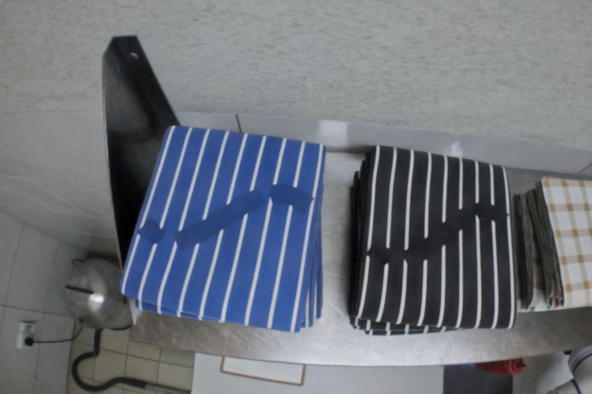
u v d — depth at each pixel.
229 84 0.381
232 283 0.311
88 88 0.392
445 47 0.299
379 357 0.382
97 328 1.362
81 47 0.323
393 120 0.421
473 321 0.313
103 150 0.557
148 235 0.329
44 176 0.705
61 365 1.478
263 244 0.330
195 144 0.370
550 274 0.334
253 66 0.351
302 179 0.358
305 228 0.335
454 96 0.364
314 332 0.396
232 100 0.409
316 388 0.803
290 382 0.807
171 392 1.503
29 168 0.666
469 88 0.348
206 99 0.409
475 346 0.383
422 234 0.357
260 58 0.339
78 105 0.428
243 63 0.347
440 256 0.346
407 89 0.364
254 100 0.407
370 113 0.413
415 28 0.284
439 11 0.262
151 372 1.573
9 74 0.358
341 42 0.311
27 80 0.372
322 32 0.301
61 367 1.475
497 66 0.310
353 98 0.389
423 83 0.351
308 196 0.349
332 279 0.424
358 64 0.336
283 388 0.802
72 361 1.561
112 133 0.330
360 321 0.344
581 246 0.330
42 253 1.411
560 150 0.437
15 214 1.151
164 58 0.343
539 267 0.367
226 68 0.356
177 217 0.342
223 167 0.363
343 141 0.480
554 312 0.396
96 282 1.347
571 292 0.303
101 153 0.568
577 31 0.243
